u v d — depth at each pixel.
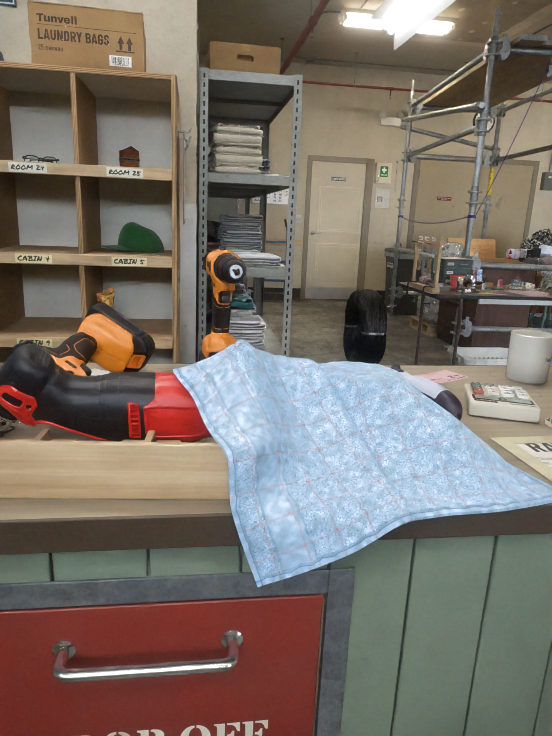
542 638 0.702
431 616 0.669
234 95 2.999
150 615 0.614
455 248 6.170
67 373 0.670
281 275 2.795
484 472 0.640
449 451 0.646
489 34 6.417
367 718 0.698
